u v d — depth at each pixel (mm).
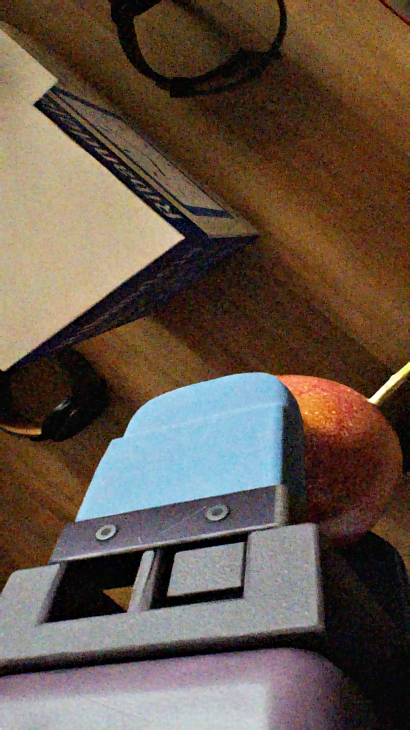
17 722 79
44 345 212
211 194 306
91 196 189
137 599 91
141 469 124
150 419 144
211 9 296
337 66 292
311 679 71
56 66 280
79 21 310
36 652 89
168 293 310
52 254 197
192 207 237
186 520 104
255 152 311
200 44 301
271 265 326
